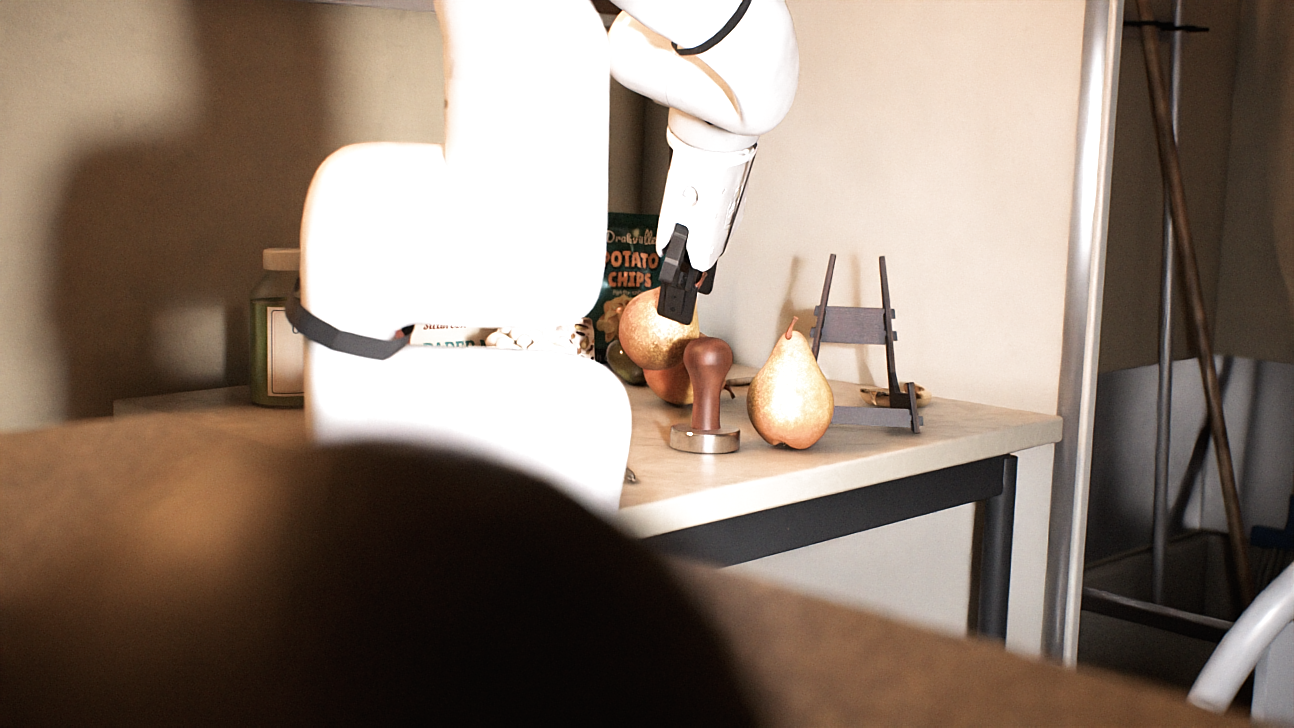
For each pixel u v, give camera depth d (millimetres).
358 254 827
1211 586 3158
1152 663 2636
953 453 1431
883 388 1636
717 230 1339
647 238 1805
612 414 859
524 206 816
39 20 1439
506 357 870
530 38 797
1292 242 3034
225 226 1596
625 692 87
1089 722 260
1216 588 3151
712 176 1300
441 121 1767
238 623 83
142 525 92
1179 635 2599
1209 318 3132
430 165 833
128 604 86
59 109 1462
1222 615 3147
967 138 1662
